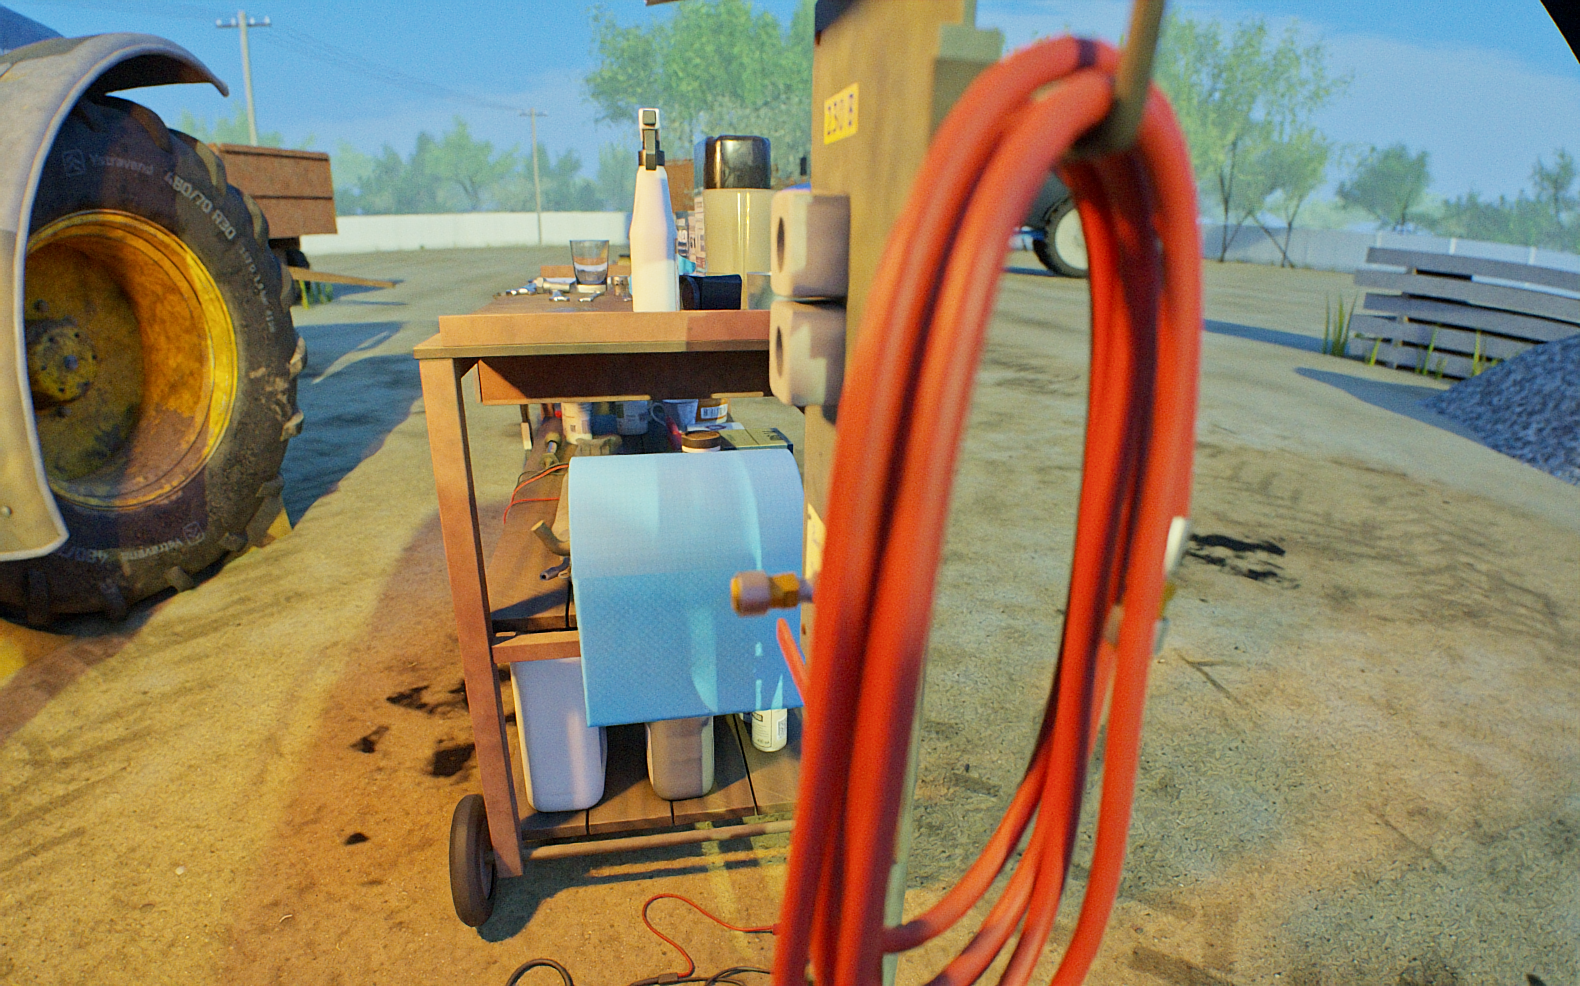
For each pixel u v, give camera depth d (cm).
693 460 85.2
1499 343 614.0
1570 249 3363.7
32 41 239.3
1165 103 28.6
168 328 235.3
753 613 48.2
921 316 28.4
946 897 48.4
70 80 151.0
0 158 137.3
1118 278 33.3
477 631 107.3
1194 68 3637.2
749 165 141.7
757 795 133.5
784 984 34.6
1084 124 24.6
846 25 52.1
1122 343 34.2
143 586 211.9
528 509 155.3
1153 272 32.4
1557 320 606.3
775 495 82.5
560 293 162.0
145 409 241.2
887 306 25.7
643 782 136.4
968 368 24.3
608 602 79.8
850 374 31.2
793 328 56.2
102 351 232.2
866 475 27.1
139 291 228.5
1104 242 34.8
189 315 231.0
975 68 35.2
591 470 82.4
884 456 27.1
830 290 55.9
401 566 255.6
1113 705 37.7
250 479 246.3
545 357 133.5
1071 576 46.1
